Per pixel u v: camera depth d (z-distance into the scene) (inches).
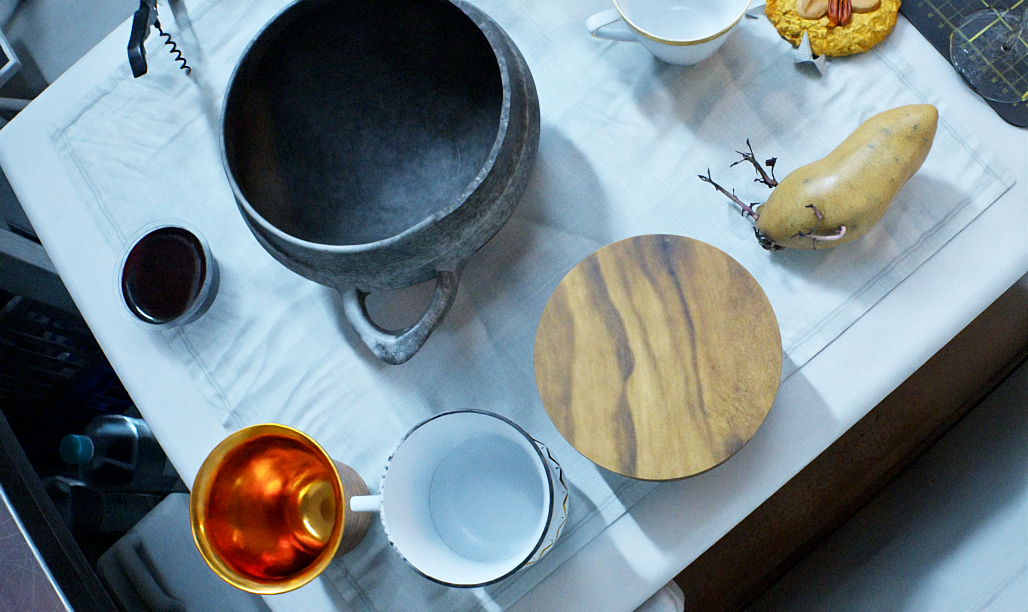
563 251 21.75
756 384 18.45
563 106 22.42
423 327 17.99
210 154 22.19
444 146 21.90
